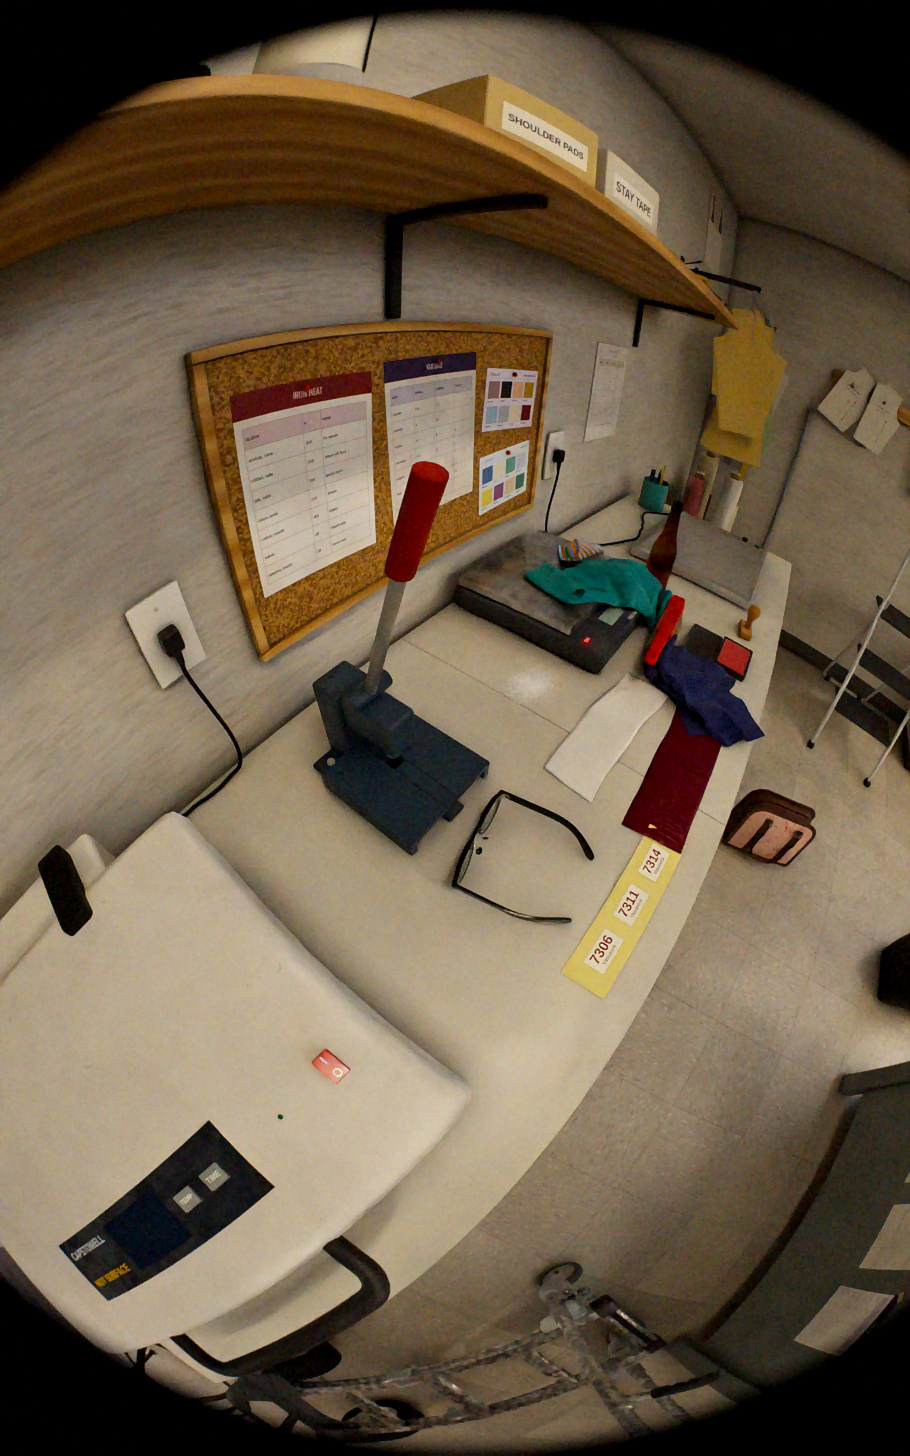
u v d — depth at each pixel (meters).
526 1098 0.366
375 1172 0.203
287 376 0.366
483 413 0.650
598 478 1.187
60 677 0.338
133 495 0.320
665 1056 1.035
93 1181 0.131
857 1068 0.881
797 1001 1.098
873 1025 0.974
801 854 1.471
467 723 0.688
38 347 0.140
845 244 0.570
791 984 1.142
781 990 1.133
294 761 0.626
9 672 0.280
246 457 0.393
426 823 0.543
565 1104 0.360
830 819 1.576
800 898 1.350
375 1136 0.222
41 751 0.345
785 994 1.121
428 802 0.562
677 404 1.422
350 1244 0.168
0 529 0.212
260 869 0.517
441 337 0.482
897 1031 0.927
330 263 0.300
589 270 0.564
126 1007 0.252
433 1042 0.404
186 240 0.170
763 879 1.410
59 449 0.225
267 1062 0.249
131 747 0.460
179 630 0.443
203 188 0.105
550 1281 0.515
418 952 0.469
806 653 2.278
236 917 0.321
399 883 0.521
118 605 0.368
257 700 0.618
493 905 0.480
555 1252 0.631
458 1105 0.247
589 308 0.681
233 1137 0.203
